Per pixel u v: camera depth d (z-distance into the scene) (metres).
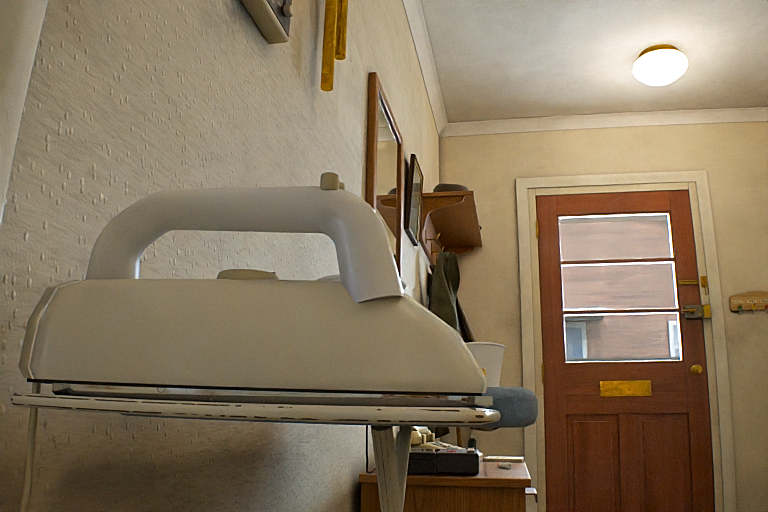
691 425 2.985
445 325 0.366
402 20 2.408
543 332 3.255
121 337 0.353
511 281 3.356
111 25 0.568
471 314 3.358
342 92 1.440
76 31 0.517
